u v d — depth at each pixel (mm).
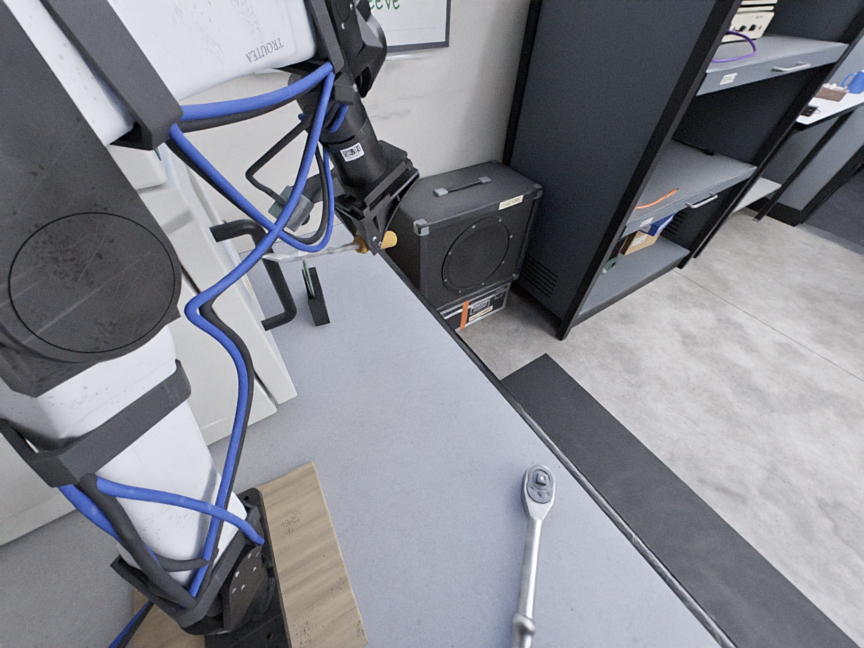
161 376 175
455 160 1358
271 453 455
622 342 1617
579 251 1332
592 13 964
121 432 159
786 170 2299
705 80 850
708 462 1240
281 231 225
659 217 1277
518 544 392
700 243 1868
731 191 1664
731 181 1467
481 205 1154
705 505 1138
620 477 1192
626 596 363
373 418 493
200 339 338
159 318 149
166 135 143
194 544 227
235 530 259
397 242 1263
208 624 283
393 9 906
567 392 1419
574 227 1306
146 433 178
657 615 353
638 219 1198
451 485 434
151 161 230
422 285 1250
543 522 408
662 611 355
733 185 1660
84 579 360
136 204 130
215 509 204
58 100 103
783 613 953
